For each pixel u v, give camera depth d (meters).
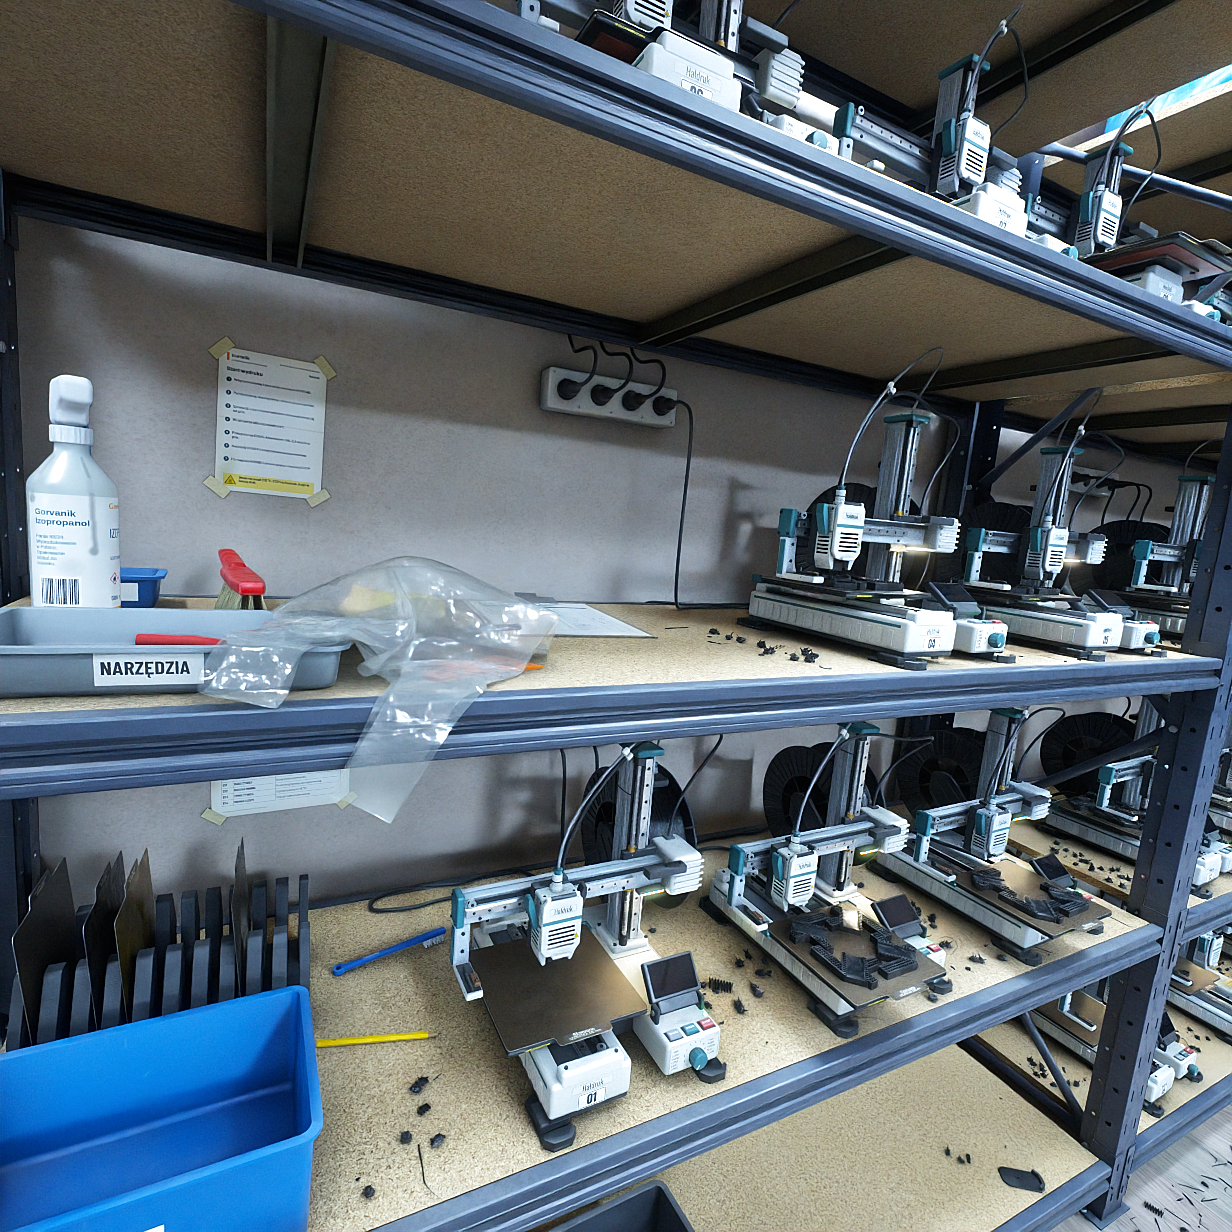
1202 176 1.502
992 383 1.416
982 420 1.609
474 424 1.175
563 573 1.298
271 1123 0.731
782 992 1.009
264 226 0.892
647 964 0.876
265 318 1.009
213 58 0.549
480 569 1.223
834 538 0.922
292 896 1.168
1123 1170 1.370
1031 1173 1.315
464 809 1.286
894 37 1.190
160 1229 0.553
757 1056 0.883
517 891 0.865
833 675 0.784
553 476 1.257
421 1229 0.638
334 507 1.095
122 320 0.934
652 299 1.058
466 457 1.178
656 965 0.880
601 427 1.284
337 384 1.068
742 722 0.709
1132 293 0.895
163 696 0.512
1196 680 1.160
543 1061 0.772
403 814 1.233
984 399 1.575
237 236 0.929
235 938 0.812
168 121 0.651
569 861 1.336
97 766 0.457
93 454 0.944
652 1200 1.083
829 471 1.560
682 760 1.505
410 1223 0.642
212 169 0.743
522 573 1.261
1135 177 1.344
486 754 0.585
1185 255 0.971
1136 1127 1.366
